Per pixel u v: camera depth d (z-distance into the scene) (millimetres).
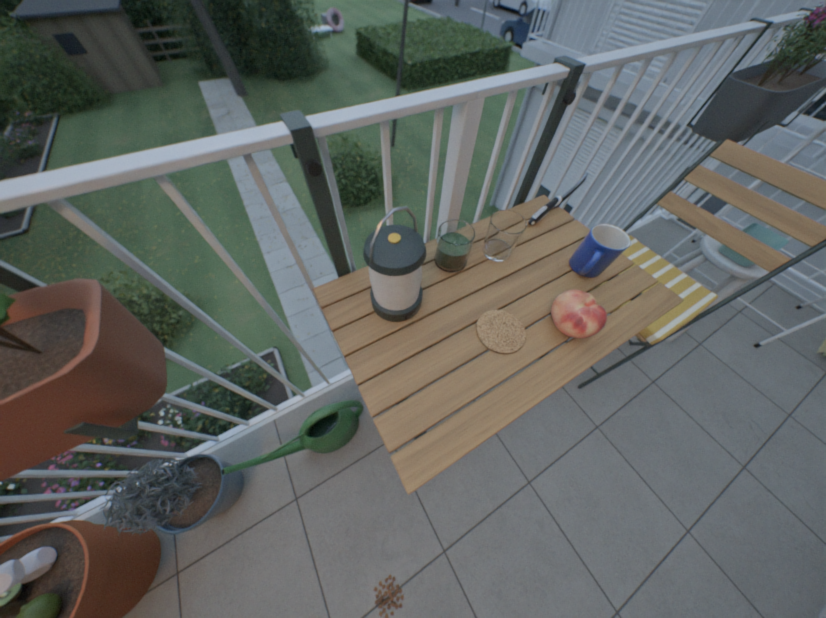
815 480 1042
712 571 894
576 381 1238
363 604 838
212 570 873
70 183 295
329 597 845
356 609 832
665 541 934
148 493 654
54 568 675
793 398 1214
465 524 949
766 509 989
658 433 1123
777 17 792
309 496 985
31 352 322
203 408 786
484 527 946
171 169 329
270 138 357
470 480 1021
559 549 917
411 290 473
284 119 368
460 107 481
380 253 412
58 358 318
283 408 1055
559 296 516
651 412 1169
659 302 584
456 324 544
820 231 706
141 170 315
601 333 540
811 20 680
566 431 1121
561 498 995
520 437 1105
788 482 1036
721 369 1283
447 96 438
